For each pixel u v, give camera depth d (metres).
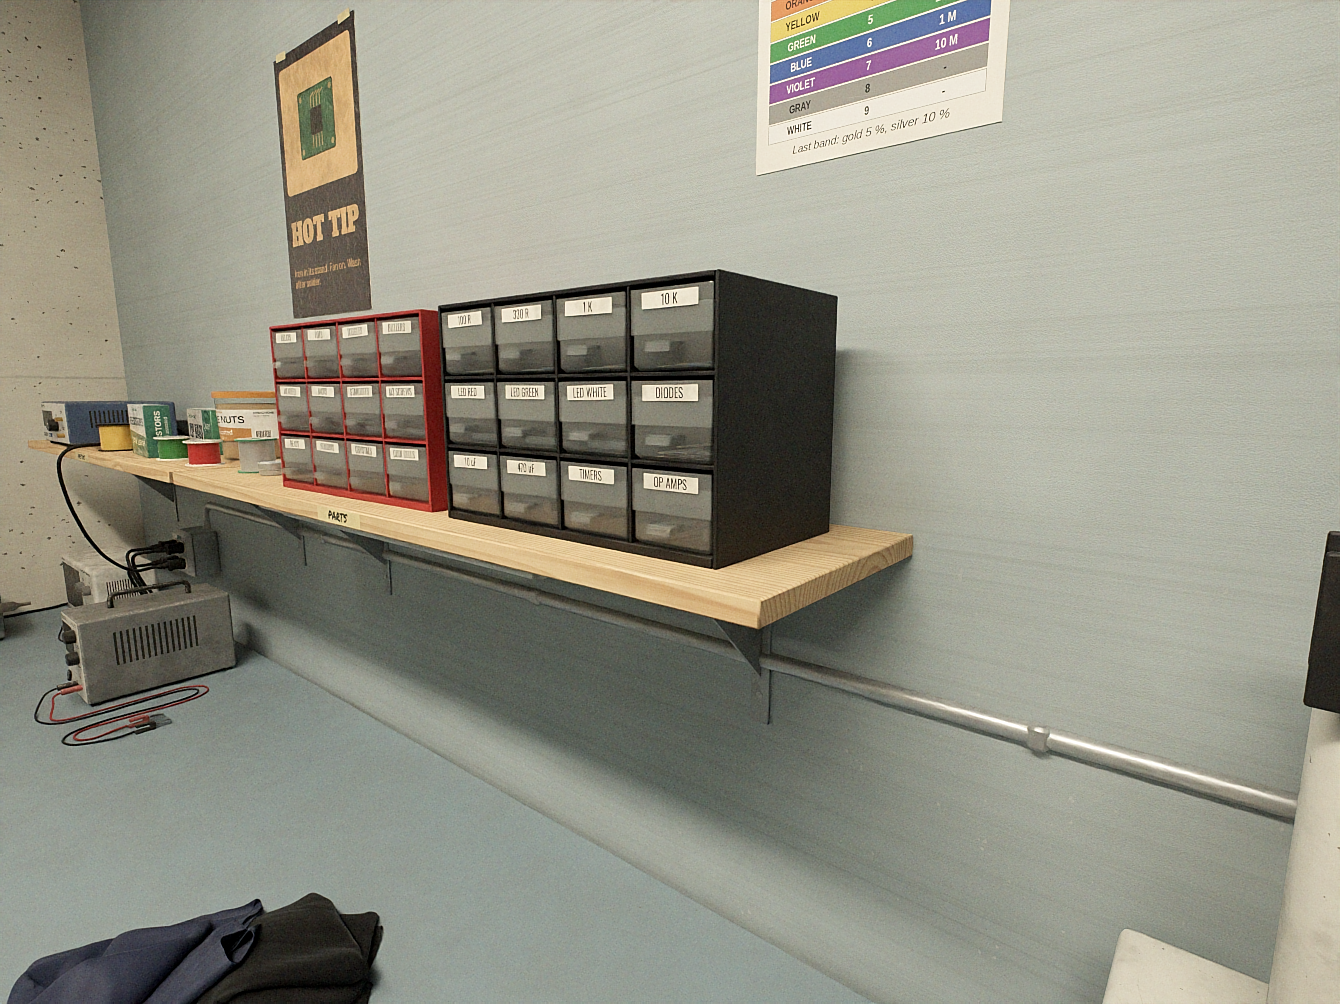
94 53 1.811
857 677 0.657
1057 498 0.535
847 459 0.639
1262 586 0.465
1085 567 0.529
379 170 1.057
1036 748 0.558
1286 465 0.450
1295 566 0.453
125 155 1.759
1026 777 0.575
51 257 1.843
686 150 0.707
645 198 0.748
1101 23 0.482
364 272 1.117
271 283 1.333
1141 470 0.499
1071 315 0.515
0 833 0.937
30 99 1.782
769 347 0.509
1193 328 0.471
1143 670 0.514
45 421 1.615
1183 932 0.518
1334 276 0.425
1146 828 0.525
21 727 1.231
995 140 0.532
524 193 0.864
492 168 0.896
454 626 1.083
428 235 1.000
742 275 0.474
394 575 1.179
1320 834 0.347
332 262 1.176
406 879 0.850
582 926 0.775
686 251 0.723
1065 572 0.538
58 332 1.869
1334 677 0.324
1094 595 0.528
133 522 2.039
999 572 0.569
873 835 0.670
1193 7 0.451
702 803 0.804
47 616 1.834
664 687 0.819
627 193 0.762
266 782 1.059
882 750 0.653
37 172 1.806
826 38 0.603
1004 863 0.595
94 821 0.963
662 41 0.709
